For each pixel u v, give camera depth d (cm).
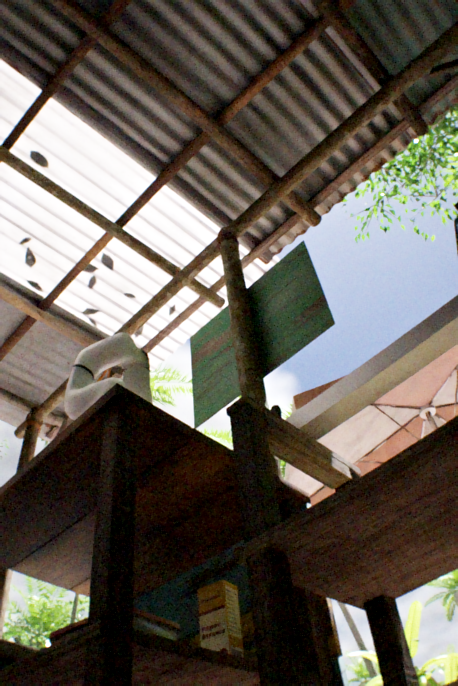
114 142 216.5
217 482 119.4
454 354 271.8
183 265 262.4
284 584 70.6
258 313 199.1
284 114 218.5
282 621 65.5
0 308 264.5
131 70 199.0
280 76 208.4
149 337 290.5
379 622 85.8
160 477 116.6
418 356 93.4
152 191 231.2
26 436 289.2
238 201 244.4
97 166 222.2
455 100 221.7
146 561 140.1
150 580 147.4
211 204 243.1
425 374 281.0
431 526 74.6
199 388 201.7
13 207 228.5
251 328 187.7
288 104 216.5
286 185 224.0
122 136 215.2
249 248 261.6
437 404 325.1
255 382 166.7
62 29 183.7
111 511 83.6
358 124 208.8
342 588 84.9
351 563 79.3
